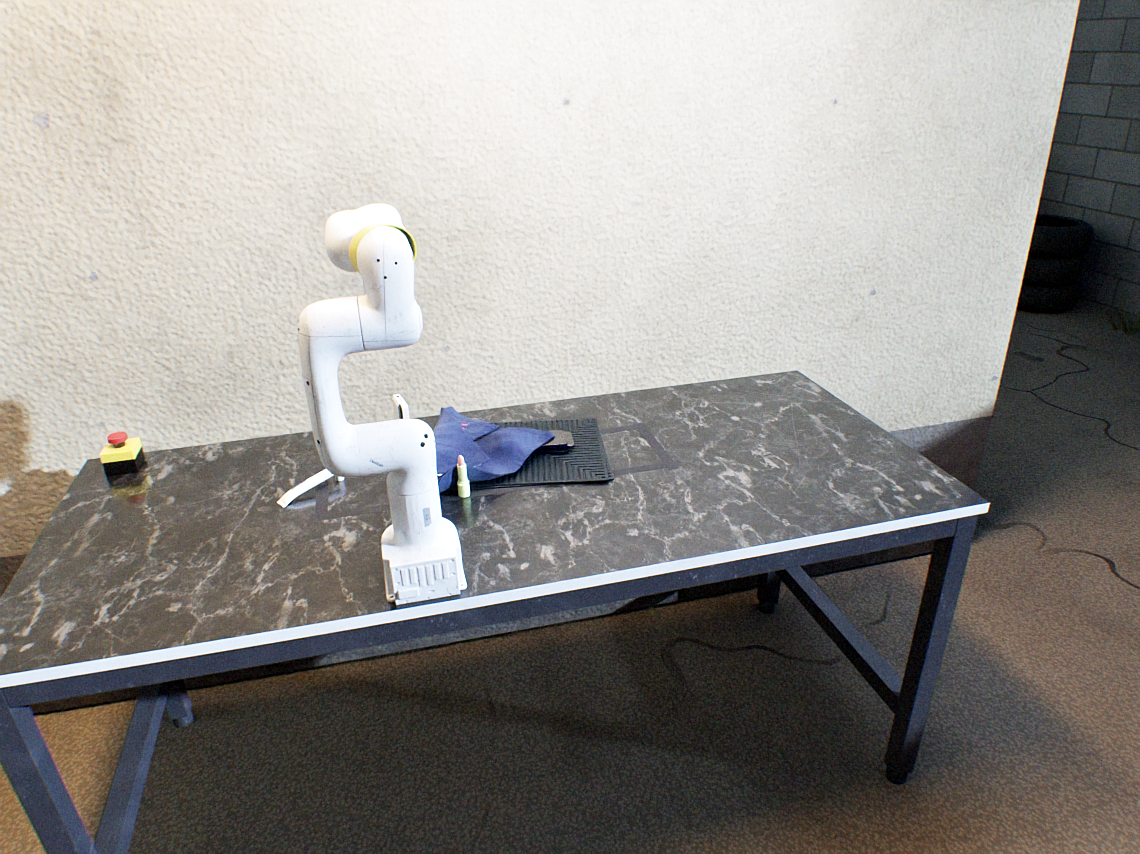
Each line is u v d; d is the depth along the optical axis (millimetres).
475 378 1962
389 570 1230
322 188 1687
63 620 1210
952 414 2406
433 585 1237
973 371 2355
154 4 1469
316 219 1711
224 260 1698
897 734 1760
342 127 1647
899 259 2125
